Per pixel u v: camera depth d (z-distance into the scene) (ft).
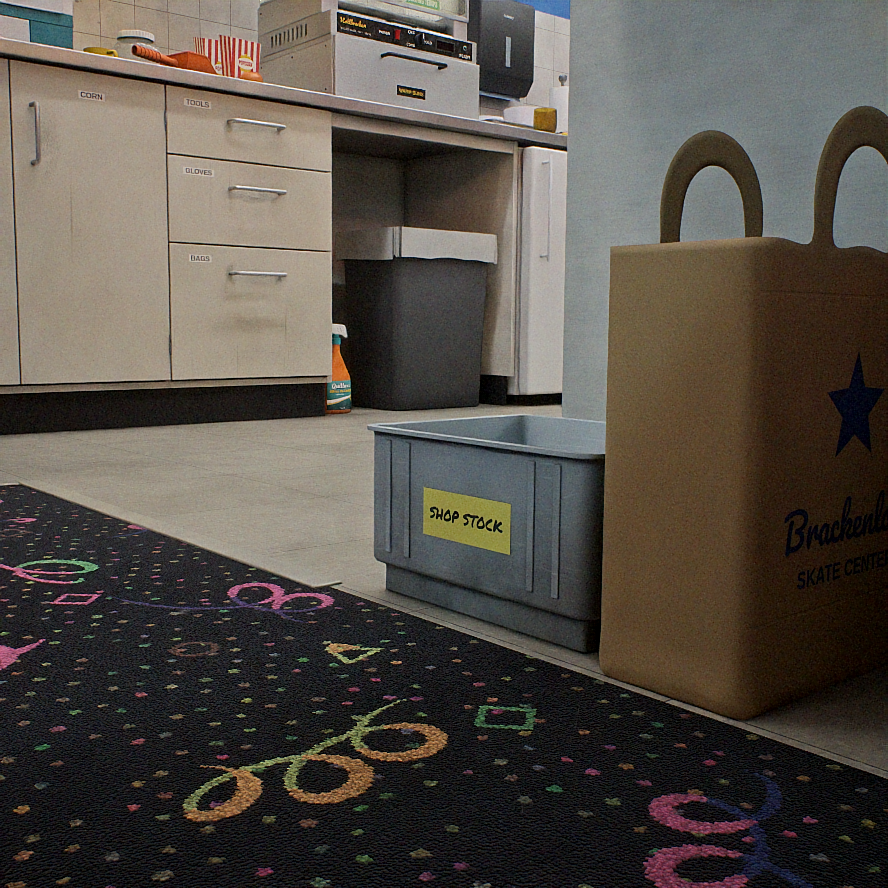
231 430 8.790
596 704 2.516
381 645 2.962
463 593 3.269
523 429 3.962
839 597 2.638
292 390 9.969
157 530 4.515
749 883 1.714
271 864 1.761
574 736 2.320
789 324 2.385
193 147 8.910
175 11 10.772
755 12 3.331
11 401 8.323
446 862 1.772
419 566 3.364
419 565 3.364
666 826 1.906
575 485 2.824
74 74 8.222
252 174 9.287
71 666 2.760
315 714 2.437
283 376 9.682
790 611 2.500
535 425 3.929
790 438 2.432
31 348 8.204
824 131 3.180
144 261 8.726
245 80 9.075
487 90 13.178
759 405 2.338
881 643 2.793
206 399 9.405
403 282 10.664
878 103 3.048
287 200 9.536
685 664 2.522
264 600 3.431
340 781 2.082
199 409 9.370
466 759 2.192
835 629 2.643
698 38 3.499
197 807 1.965
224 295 9.221
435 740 2.291
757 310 2.312
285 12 10.534
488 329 11.819
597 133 3.856
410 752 2.225
